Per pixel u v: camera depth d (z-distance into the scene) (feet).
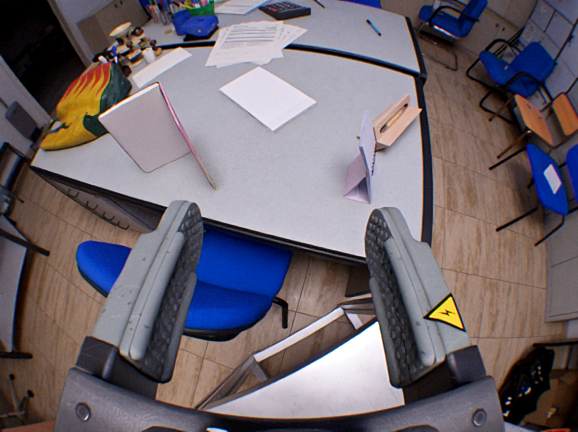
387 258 0.286
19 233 3.460
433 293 0.207
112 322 0.169
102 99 1.828
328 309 3.590
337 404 1.040
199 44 2.464
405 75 2.077
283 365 3.297
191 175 1.708
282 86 1.953
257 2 2.850
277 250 2.379
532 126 3.236
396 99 1.932
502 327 3.116
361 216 1.546
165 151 1.636
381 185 1.620
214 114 1.918
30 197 4.723
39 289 3.714
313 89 1.982
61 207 4.488
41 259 3.997
